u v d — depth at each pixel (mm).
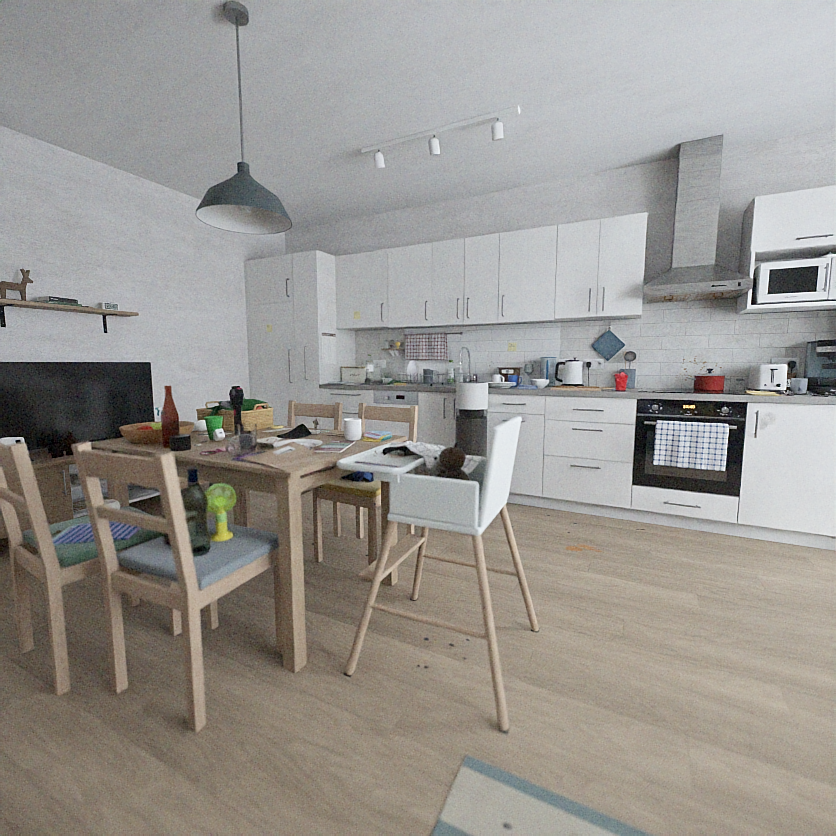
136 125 2714
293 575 1506
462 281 3644
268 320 4329
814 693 1446
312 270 4016
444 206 3994
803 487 2539
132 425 2056
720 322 3123
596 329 3503
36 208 2891
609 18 1877
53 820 1047
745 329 3061
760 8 1826
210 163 3231
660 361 3320
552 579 2212
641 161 3208
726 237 3064
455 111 2568
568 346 3614
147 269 3557
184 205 3814
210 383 4135
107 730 1304
